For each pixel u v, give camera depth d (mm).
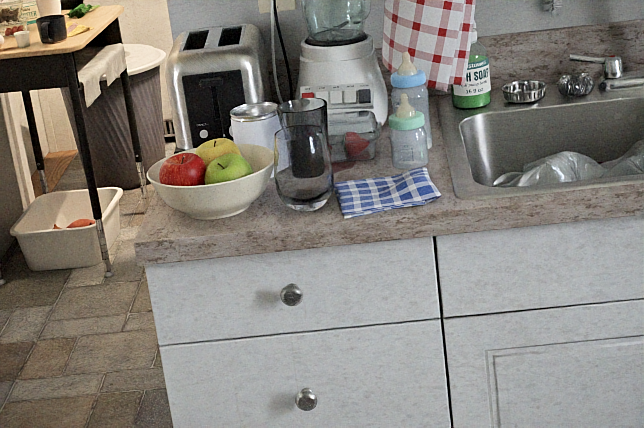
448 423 2093
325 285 2015
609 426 2089
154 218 2050
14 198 4820
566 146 2365
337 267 2005
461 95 2377
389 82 2500
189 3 2476
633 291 2007
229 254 1963
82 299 4169
